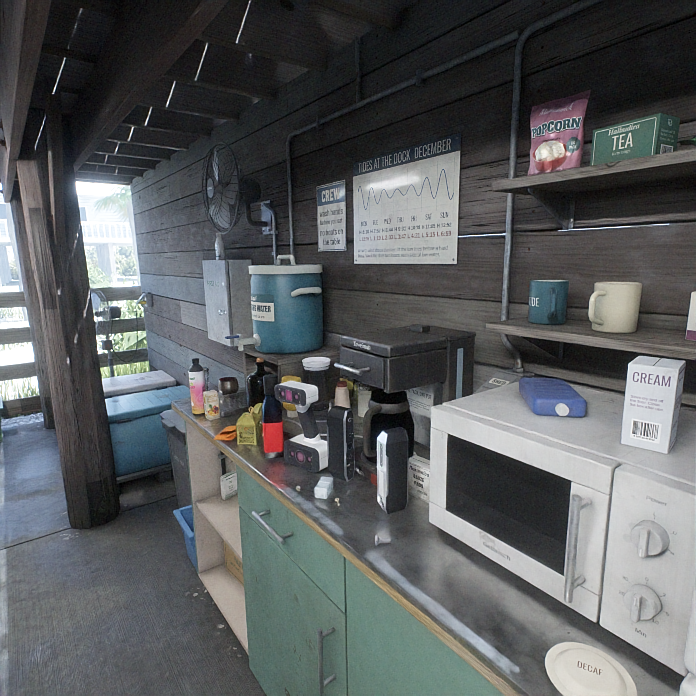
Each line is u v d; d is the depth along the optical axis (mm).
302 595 1172
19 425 4234
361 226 1693
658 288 956
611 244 1018
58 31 1538
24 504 2856
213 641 1809
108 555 2347
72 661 1735
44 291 2329
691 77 869
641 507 625
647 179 888
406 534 955
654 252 954
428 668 802
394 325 1626
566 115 951
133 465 3026
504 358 1278
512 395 981
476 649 676
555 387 915
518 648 677
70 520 2588
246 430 1546
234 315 2472
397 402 1171
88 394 2478
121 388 3514
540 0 1074
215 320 2617
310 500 1094
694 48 861
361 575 937
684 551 591
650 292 969
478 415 868
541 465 739
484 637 697
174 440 2532
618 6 950
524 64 1124
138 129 2834
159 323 4196
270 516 1271
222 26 1497
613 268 1021
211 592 1920
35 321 3947
